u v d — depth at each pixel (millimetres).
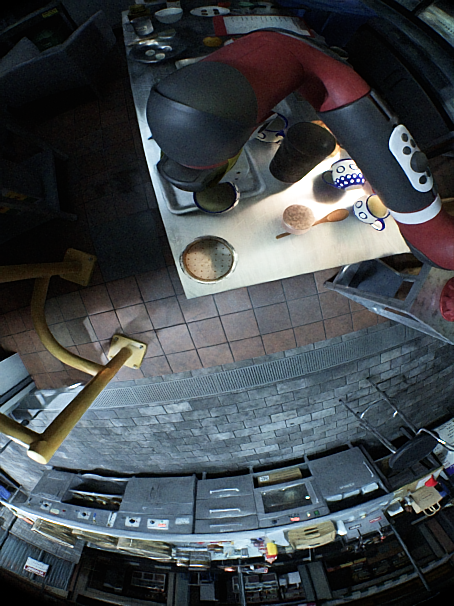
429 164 1347
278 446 1778
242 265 630
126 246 1397
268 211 605
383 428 1829
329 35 621
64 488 1441
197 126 135
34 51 486
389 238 632
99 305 1461
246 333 1541
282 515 1122
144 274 1438
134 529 1034
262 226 612
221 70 108
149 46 424
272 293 1498
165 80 112
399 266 1504
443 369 1736
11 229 1094
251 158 553
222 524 1109
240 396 1637
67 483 1528
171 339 1527
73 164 1254
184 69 109
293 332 1559
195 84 110
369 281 1255
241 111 133
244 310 1514
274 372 1609
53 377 1553
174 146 166
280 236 610
